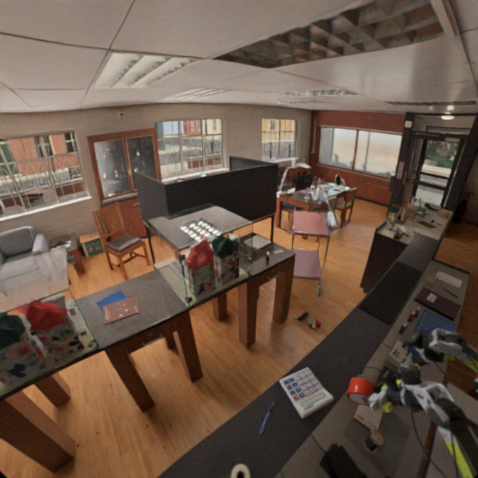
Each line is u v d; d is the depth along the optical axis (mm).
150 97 2984
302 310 2706
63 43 869
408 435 823
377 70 1417
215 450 664
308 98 3629
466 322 2288
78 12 656
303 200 4048
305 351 2178
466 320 2313
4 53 924
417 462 749
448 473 725
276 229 4727
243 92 3084
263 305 2809
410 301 1567
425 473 742
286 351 2193
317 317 2589
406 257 1735
